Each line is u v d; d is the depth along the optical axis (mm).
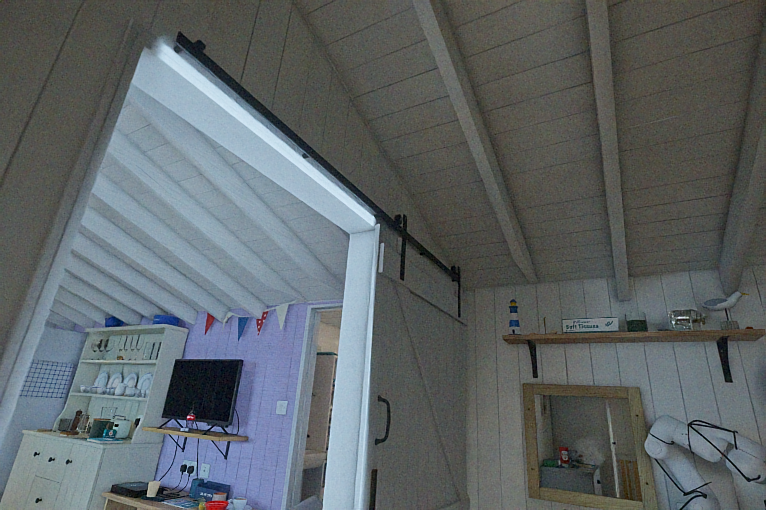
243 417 2879
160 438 3163
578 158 1524
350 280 1522
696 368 1760
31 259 611
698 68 1196
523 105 1399
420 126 1552
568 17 1158
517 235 1800
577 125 1418
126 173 2161
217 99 942
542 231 1878
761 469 1318
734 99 1245
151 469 3075
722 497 1588
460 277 2311
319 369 4247
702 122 1321
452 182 1747
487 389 2147
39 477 3054
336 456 1308
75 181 664
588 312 2039
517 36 1225
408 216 1838
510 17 1188
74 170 666
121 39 773
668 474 1687
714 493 1602
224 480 2772
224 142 1082
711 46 1144
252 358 3028
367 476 1238
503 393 2103
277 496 2534
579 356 1992
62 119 670
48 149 647
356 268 1528
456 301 2093
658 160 1464
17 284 593
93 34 729
